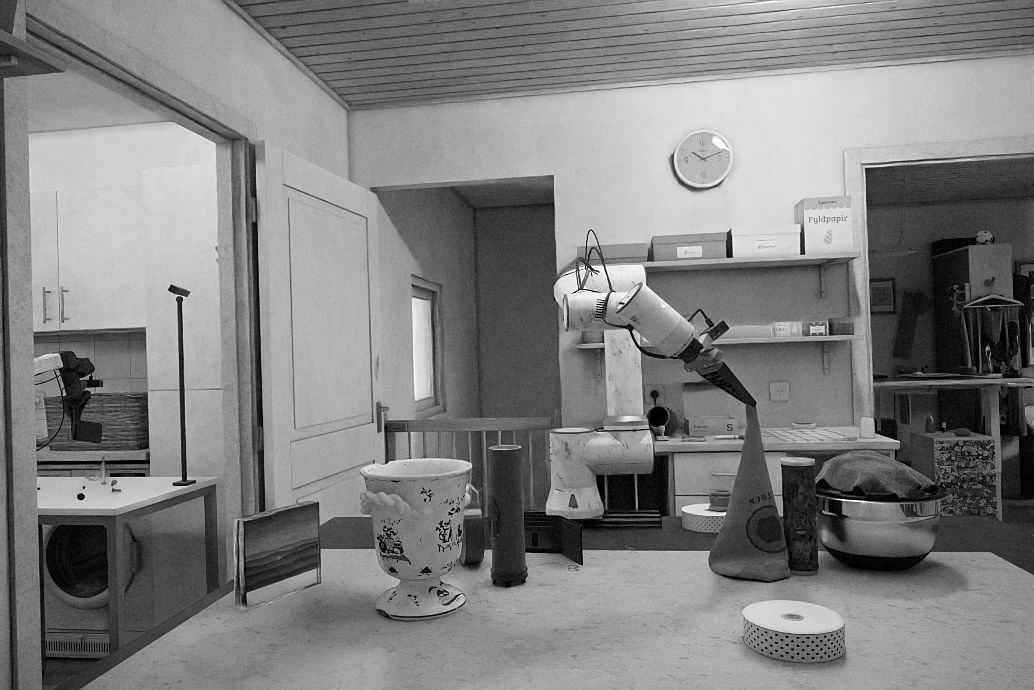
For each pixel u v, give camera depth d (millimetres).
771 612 1121
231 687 1012
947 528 1742
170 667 1085
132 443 3230
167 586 3133
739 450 2838
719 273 3387
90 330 3525
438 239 5023
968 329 5899
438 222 5040
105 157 3849
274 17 2675
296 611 1308
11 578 1560
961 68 3240
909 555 1402
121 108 3575
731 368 3376
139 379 3813
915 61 3251
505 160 3537
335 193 3127
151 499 2563
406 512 1219
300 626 1234
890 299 6735
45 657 3102
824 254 3082
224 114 2463
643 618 1221
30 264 1626
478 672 1035
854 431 3094
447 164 3579
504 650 1108
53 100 3439
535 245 6230
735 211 3378
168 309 3140
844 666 1017
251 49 2694
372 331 3449
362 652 1118
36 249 3514
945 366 6481
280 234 2689
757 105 3366
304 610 1312
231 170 2611
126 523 3193
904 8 2763
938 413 6654
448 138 3579
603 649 1100
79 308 3478
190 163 3778
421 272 4556
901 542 1389
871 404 3286
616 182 3458
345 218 3233
